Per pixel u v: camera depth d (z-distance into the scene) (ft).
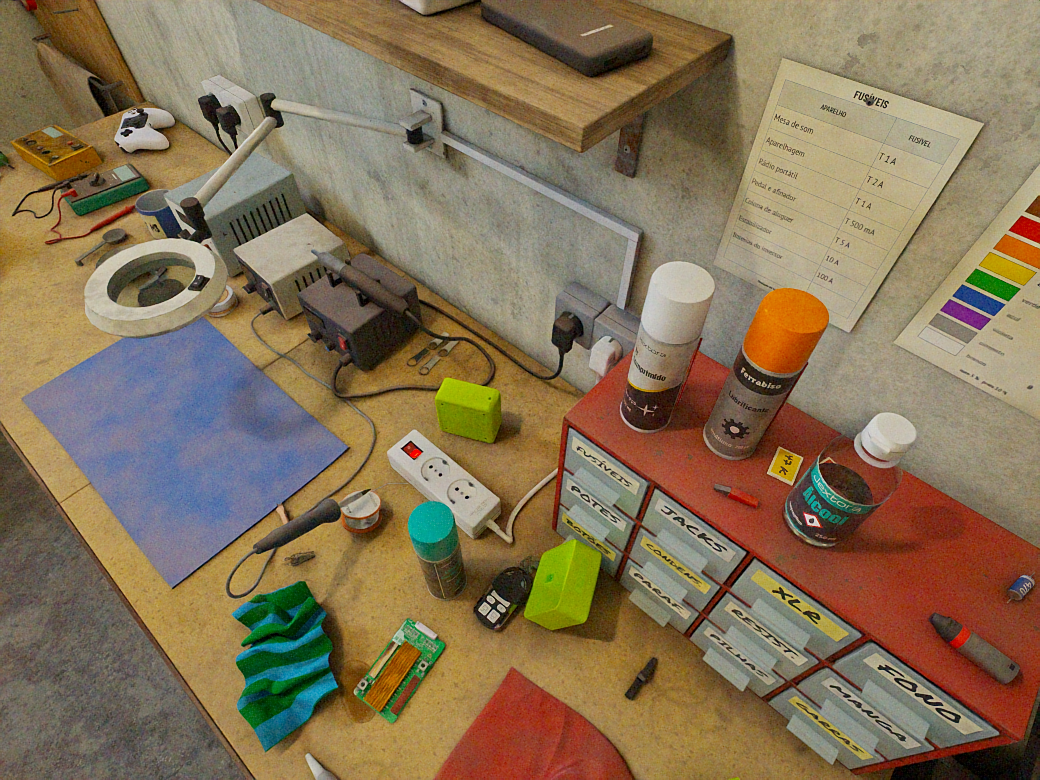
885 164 1.512
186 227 3.548
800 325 1.416
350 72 2.849
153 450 2.872
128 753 4.385
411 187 3.095
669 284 1.501
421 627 2.357
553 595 2.221
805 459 1.866
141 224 3.974
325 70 2.983
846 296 1.802
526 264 2.820
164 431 2.940
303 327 3.404
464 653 2.328
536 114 1.337
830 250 1.749
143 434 2.928
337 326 2.993
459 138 2.580
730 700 2.235
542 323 3.030
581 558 2.269
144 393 3.085
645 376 1.721
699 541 1.834
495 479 2.807
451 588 2.366
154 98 4.936
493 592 2.423
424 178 2.964
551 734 2.155
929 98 1.375
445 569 2.198
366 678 2.259
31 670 4.726
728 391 1.695
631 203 2.162
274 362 3.240
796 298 1.474
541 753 2.119
